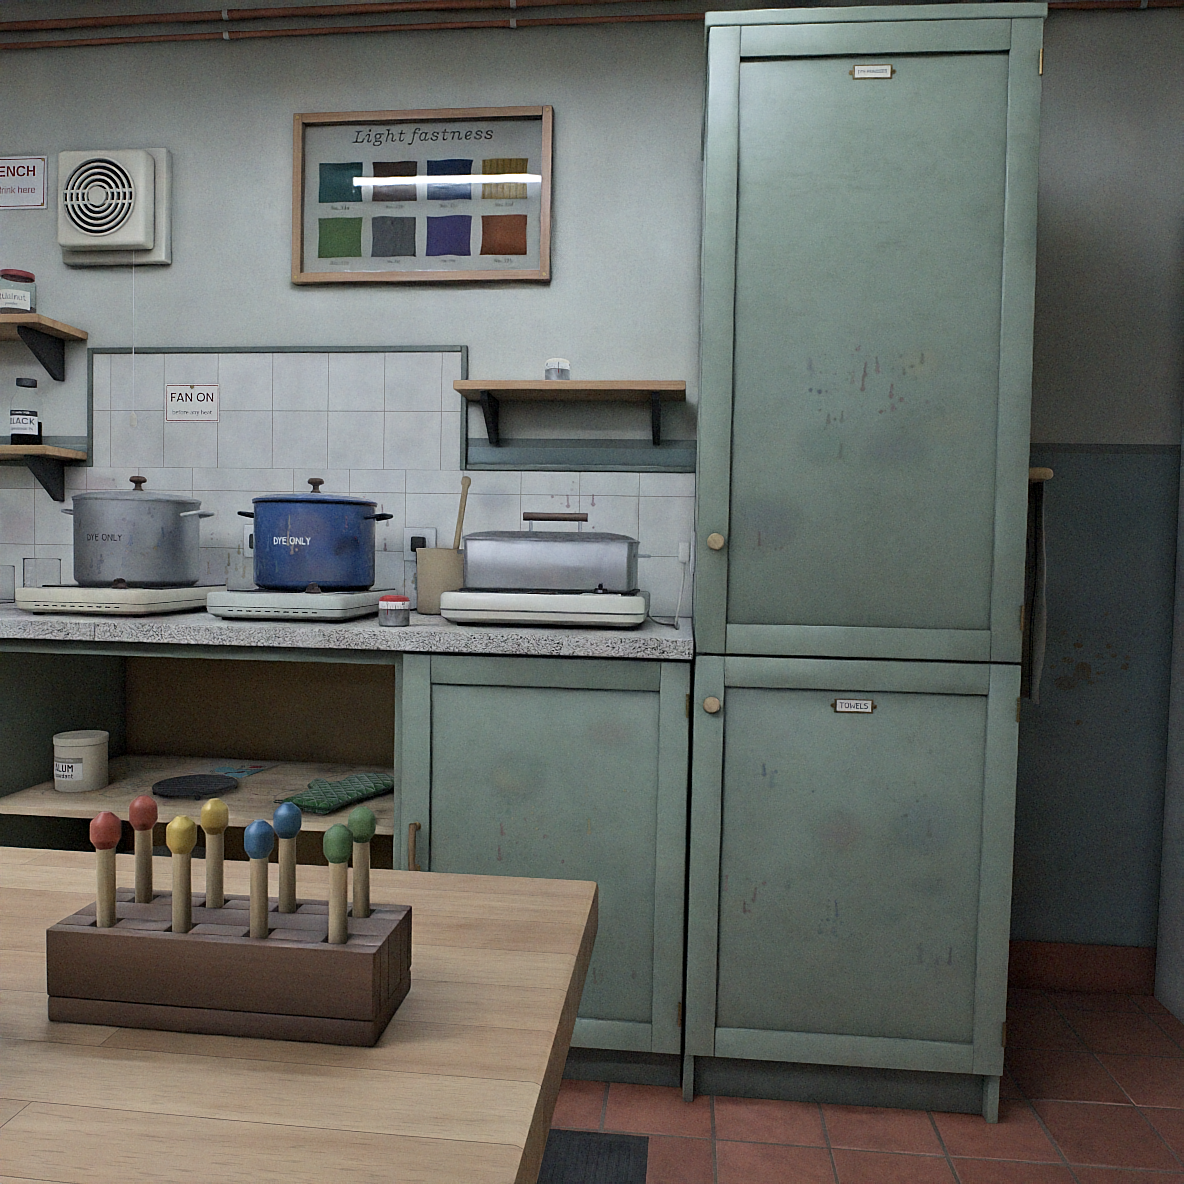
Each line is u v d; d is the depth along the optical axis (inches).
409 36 95.04
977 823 68.70
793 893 70.26
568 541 78.36
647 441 94.28
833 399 68.52
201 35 96.21
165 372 98.70
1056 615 90.98
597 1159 64.74
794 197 68.21
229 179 97.53
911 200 67.40
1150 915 91.21
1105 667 90.72
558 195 94.18
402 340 96.37
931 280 67.49
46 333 96.79
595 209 93.87
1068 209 89.35
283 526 80.37
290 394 97.43
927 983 69.53
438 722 72.47
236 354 97.84
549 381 88.25
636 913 71.52
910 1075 71.53
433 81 94.98
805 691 69.57
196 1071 15.04
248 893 22.92
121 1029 16.29
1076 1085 75.31
